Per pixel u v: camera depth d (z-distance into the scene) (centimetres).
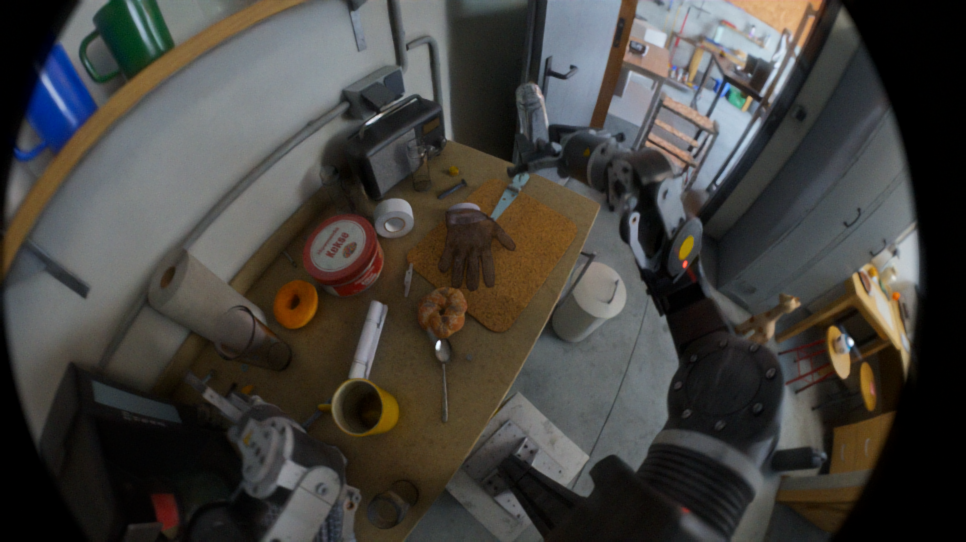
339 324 50.3
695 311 24.0
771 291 109.9
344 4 41.1
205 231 41.2
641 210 21.2
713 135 114.0
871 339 69.9
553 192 65.7
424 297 49.5
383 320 49.0
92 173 17.8
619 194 23.3
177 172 31.7
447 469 37.2
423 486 35.8
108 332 25.9
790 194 85.9
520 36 104.6
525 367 130.4
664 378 120.3
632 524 10.6
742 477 9.3
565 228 59.4
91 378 15.9
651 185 20.0
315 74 46.2
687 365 19.2
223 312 38.1
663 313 33.8
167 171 30.0
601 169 25.6
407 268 56.1
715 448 11.5
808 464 53.8
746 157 111.4
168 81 23.3
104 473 9.7
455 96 91.3
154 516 14.0
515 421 77.1
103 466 10.2
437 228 60.5
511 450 71.8
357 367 42.9
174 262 31.4
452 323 46.4
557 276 53.8
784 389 10.5
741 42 250.1
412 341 48.4
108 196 21.6
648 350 129.2
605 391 120.9
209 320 35.4
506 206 62.8
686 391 17.1
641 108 219.3
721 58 182.9
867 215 42.0
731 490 9.3
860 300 53.6
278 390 43.4
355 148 53.6
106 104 10.4
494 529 60.2
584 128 33.3
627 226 28.5
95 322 23.2
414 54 65.3
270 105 41.8
